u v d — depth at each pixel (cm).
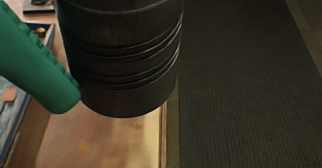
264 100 155.1
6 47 6.2
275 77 167.2
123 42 7.3
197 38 185.5
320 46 189.9
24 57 6.6
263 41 188.2
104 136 32.4
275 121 146.4
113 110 9.1
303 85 164.8
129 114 9.2
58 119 33.5
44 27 40.7
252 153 133.6
